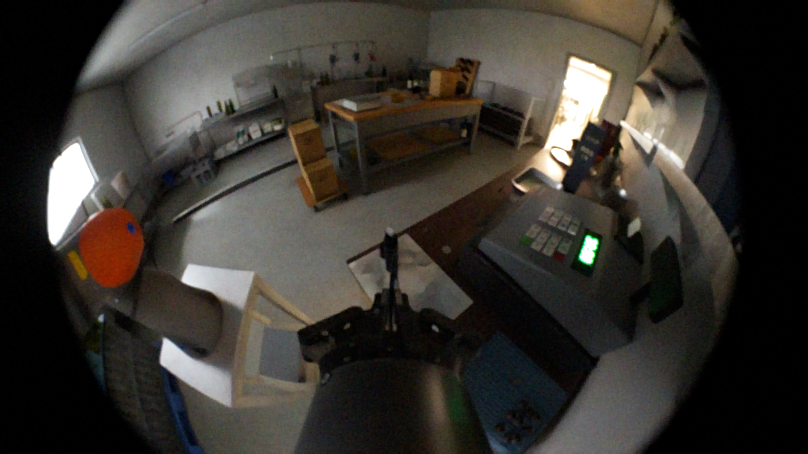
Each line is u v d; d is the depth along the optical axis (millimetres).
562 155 989
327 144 3065
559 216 353
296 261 1498
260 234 1686
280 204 2003
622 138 1380
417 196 2094
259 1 1360
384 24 3311
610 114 1762
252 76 2406
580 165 588
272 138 3505
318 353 95
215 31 1454
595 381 173
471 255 385
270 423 558
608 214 310
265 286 533
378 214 1900
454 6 2779
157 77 1104
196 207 1977
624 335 122
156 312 169
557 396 196
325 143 3099
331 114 1988
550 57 2162
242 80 2328
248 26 1833
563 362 230
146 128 1444
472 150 2932
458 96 2229
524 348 302
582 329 199
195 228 1690
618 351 177
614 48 1014
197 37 1266
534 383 236
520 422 176
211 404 485
